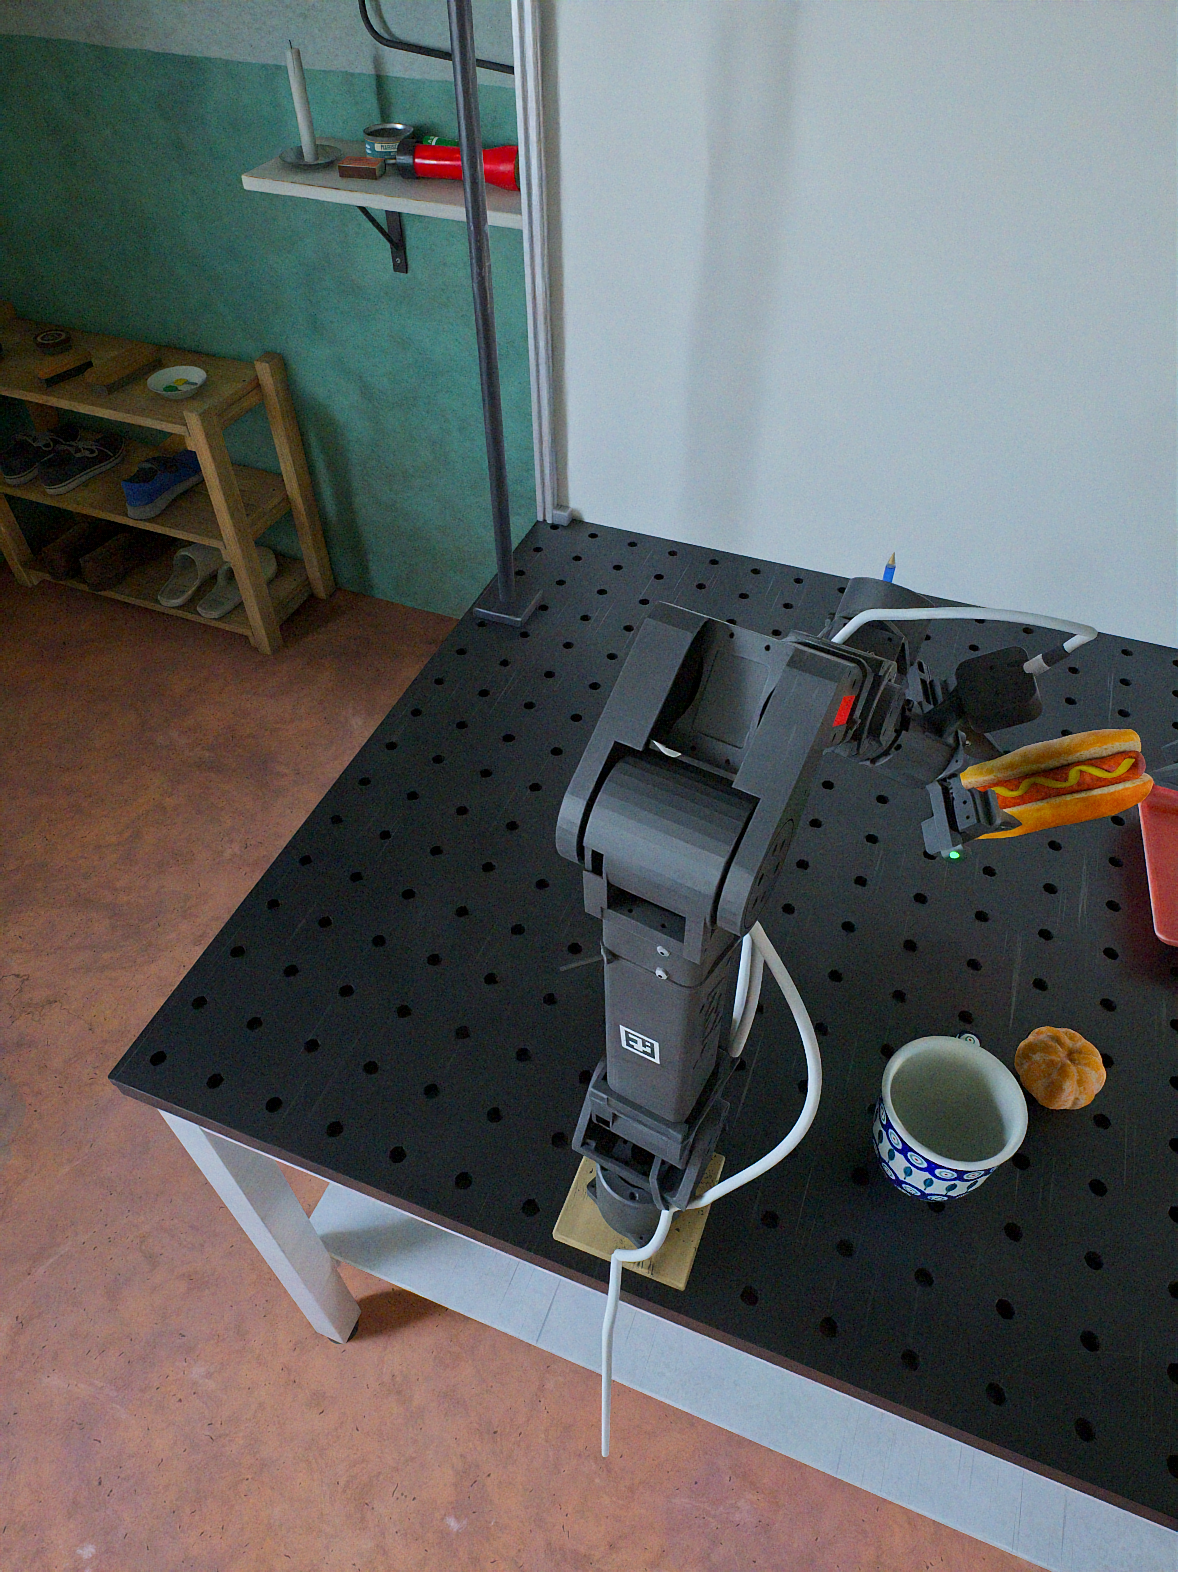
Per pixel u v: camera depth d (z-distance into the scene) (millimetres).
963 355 971
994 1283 660
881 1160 681
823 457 1094
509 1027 788
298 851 908
